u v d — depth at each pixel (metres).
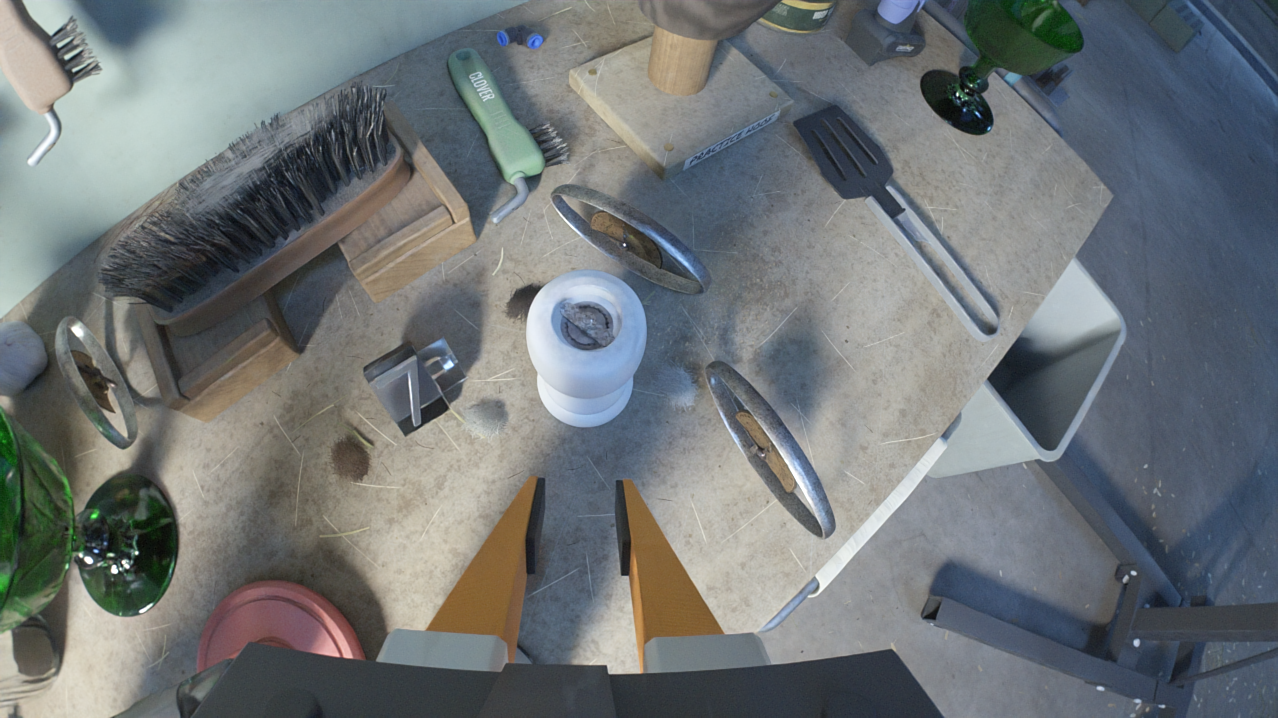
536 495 0.132
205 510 0.270
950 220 0.452
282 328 0.304
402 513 0.296
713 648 0.075
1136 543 1.155
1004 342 0.412
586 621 0.291
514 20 0.463
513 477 0.315
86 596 0.228
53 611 0.217
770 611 0.308
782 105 0.444
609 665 0.283
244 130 0.365
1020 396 0.624
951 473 0.583
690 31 0.345
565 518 0.311
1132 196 1.942
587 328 0.237
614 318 0.247
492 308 0.353
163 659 0.229
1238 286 1.914
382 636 0.267
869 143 0.457
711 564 0.314
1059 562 1.259
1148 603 1.100
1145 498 1.381
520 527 0.113
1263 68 3.564
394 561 0.284
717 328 0.374
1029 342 0.650
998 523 1.277
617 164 0.413
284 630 0.239
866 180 0.443
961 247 0.442
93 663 0.214
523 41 0.445
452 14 0.429
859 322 0.394
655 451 0.335
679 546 0.315
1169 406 1.538
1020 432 0.447
